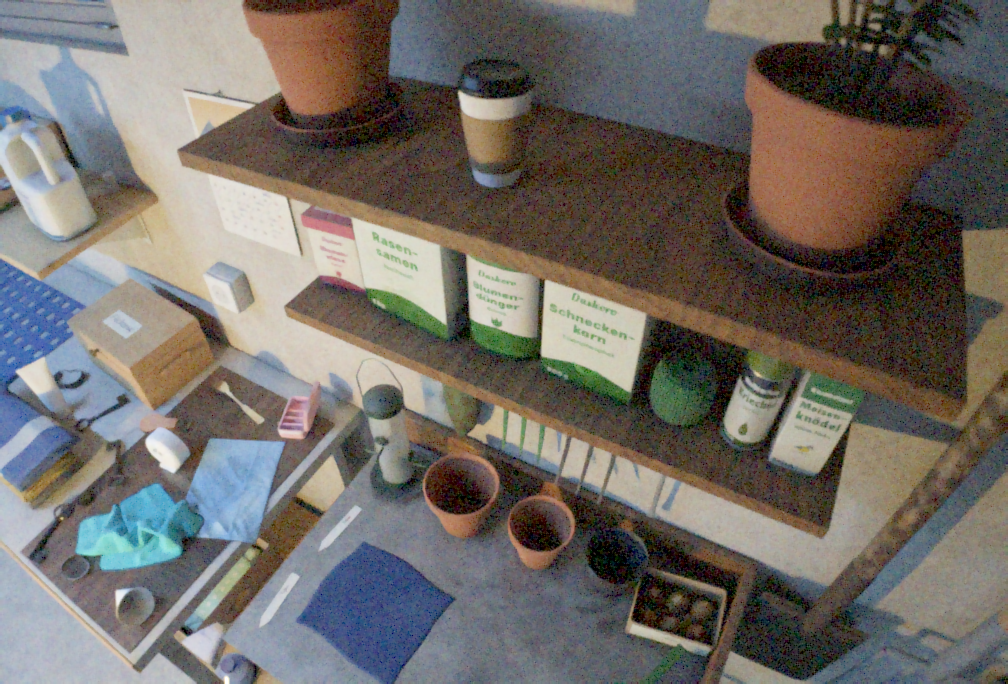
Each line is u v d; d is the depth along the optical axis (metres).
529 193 0.578
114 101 1.172
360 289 0.932
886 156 0.373
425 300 0.838
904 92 0.449
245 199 1.143
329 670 1.025
